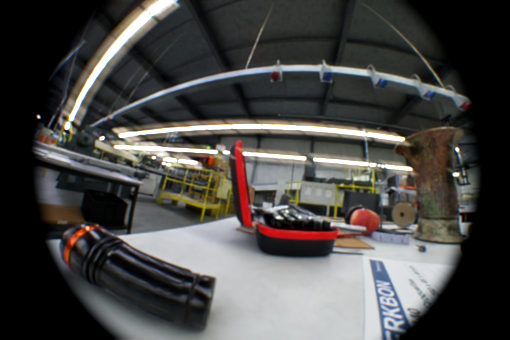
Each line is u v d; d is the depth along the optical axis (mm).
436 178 176
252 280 93
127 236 98
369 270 102
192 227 207
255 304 63
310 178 4440
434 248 116
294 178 10460
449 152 156
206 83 1315
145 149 8342
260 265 123
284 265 128
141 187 3655
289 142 11536
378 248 173
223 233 218
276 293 77
